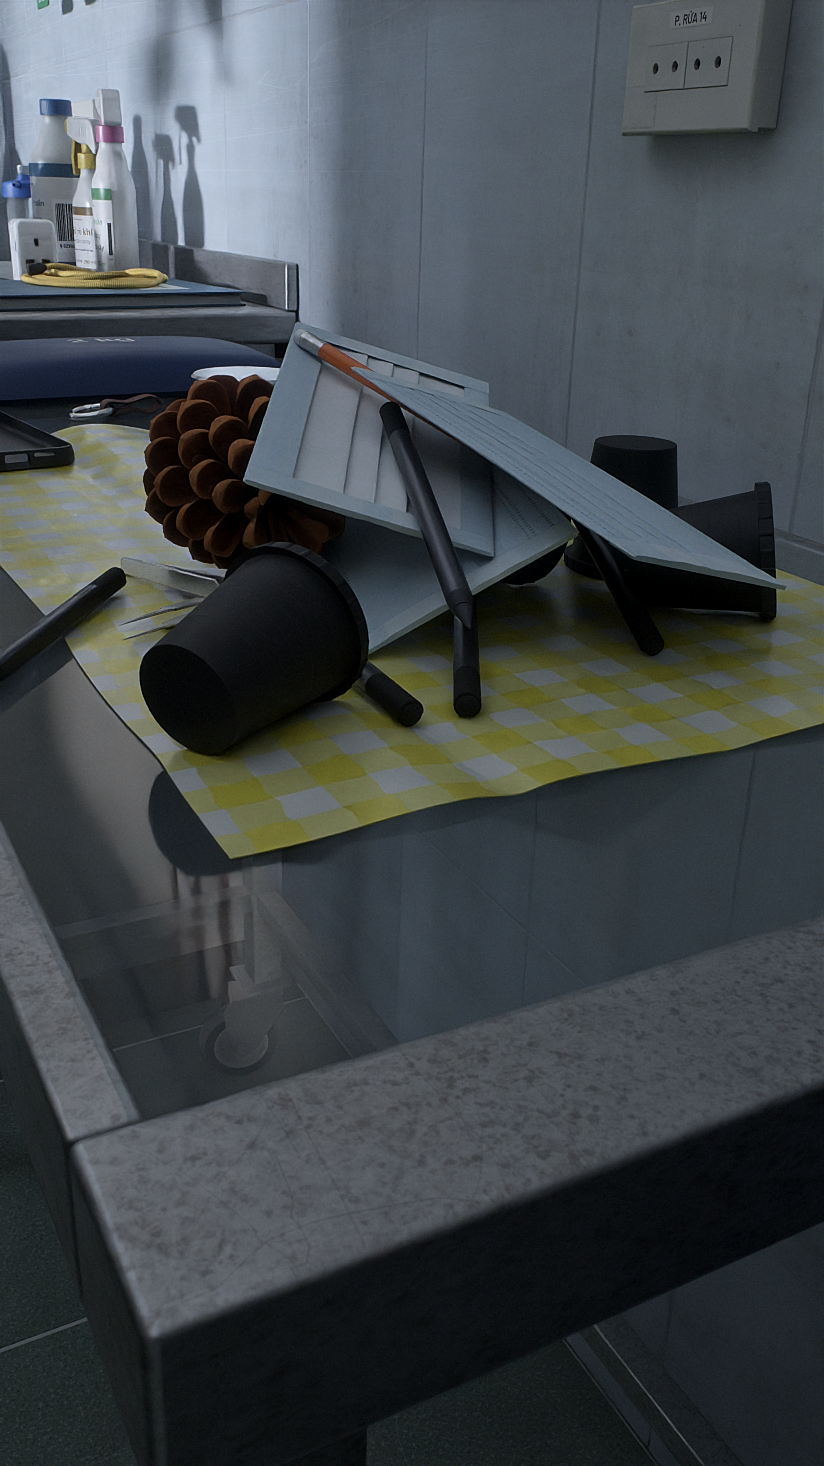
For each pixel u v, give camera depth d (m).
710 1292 0.992
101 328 1.294
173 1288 0.203
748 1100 0.250
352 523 0.566
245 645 0.375
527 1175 0.229
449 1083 0.252
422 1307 0.223
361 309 1.250
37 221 1.548
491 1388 1.171
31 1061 0.258
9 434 0.856
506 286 1.015
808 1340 0.894
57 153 1.709
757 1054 0.263
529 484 0.450
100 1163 0.229
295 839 0.341
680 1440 0.838
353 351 0.593
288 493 0.460
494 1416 1.144
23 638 0.457
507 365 1.033
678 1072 0.257
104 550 0.601
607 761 0.389
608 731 0.413
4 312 1.272
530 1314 0.239
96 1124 0.239
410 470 0.487
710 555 0.469
